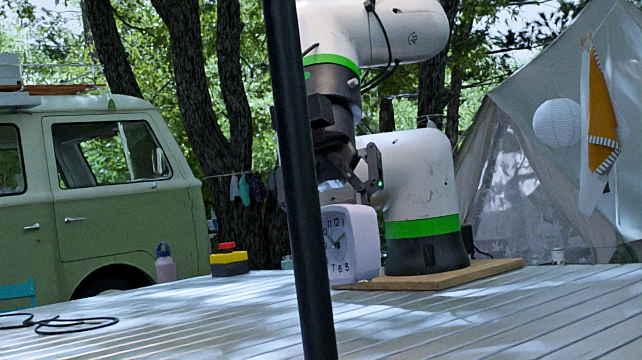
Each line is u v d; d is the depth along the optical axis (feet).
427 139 4.778
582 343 2.689
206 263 20.270
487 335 3.036
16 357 3.767
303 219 1.398
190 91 34.897
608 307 3.289
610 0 23.222
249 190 34.492
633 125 19.665
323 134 3.432
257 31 41.925
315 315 1.397
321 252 1.408
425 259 4.743
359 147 4.800
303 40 3.674
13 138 22.516
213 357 3.254
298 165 1.399
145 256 19.051
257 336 3.629
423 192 4.718
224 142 35.017
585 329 2.902
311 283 1.397
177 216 19.760
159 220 19.403
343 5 3.738
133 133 36.870
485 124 19.520
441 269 4.687
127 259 18.718
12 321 5.208
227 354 3.285
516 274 4.623
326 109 3.310
